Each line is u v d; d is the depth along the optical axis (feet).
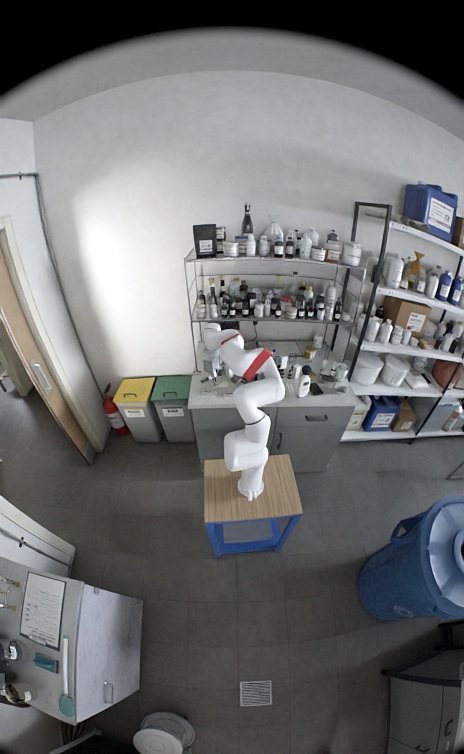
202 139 2.729
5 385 10.782
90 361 6.749
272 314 4.638
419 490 6.344
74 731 1.878
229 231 4.365
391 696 2.374
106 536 5.808
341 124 2.161
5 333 8.040
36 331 4.354
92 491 6.707
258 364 2.676
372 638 3.812
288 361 5.677
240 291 4.932
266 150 2.925
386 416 6.806
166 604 4.724
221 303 4.738
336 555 5.386
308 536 5.792
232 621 4.475
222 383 5.157
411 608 2.876
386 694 2.650
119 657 2.863
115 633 3.021
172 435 7.638
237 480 4.128
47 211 3.393
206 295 5.509
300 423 5.213
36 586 2.398
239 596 4.877
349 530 5.796
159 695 3.144
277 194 3.694
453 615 1.972
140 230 4.217
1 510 3.227
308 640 4.043
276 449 5.876
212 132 2.606
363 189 3.322
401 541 3.496
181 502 6.540
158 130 2.458
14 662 1.496
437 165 2.208
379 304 5.448
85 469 7.224
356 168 2.962
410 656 3.210
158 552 5.596
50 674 1.558
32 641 1.830
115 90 1.355
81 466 7.297
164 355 6.751
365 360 5.641
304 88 1.534
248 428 2.817
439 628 3.481
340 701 2.820
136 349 6.559
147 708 2.855
